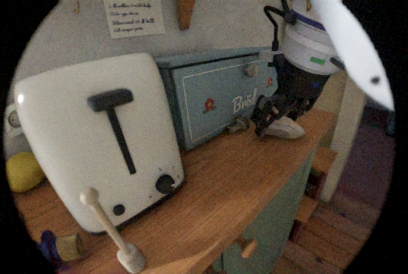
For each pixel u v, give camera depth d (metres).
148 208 0.212
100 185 0.164
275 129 0.348
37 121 0.121
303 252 0.886
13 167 0.239
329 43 0.174
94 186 0.160
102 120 0.150
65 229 0.203
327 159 0.882
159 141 0.197
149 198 0.209
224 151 0.333
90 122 0.144
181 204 0.230
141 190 0.198
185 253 0.171
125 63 0.155
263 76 0.434
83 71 0.134
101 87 0.144
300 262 0.841
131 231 0.199
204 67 0.300
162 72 0.285
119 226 0.191
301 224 0.872
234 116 0.402
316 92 0.244
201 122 0.335
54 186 0.156
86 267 0.159
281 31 0.950
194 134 0.332
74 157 0.143
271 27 0.872
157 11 0.473
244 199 0.226
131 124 0.169
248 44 0.788
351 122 0.862
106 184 0.167
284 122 0.342
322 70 0.202
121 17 0.417
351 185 1.249
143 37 0.475
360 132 1.927
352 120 0.854
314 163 0.869
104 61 0.145
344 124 0.895
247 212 0.208
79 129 0.139
